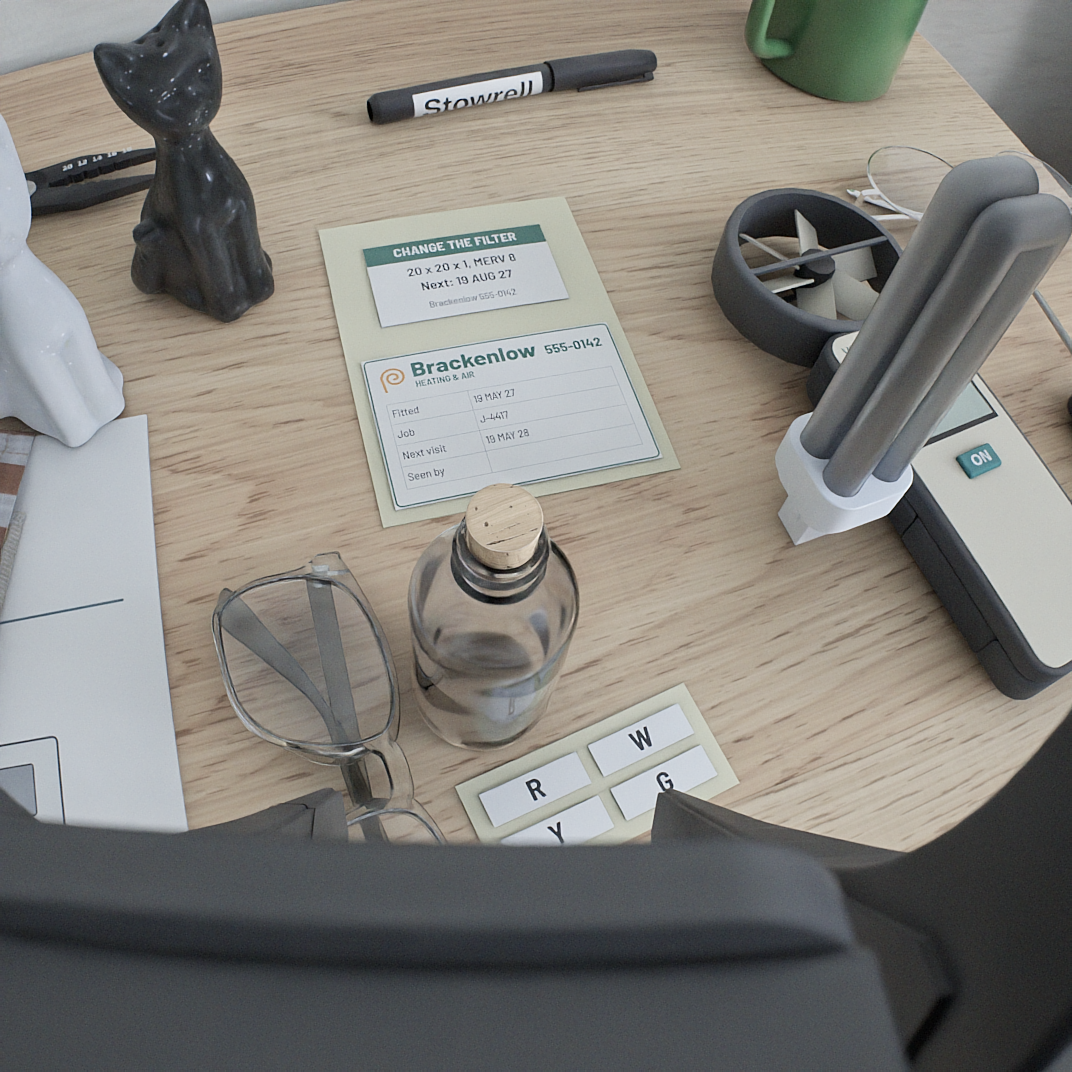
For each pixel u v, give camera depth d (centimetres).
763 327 33.1
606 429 32.0
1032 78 68.8
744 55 44.7
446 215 36.3
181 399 31.0
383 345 32.8
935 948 5.6
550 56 42.6
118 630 26.6
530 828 25.3
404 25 42.9
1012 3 60.5
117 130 37.5
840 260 35.0
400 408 31.5
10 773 24.1
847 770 27.1
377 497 29.9
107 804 24.1
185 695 26.1
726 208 38.4
